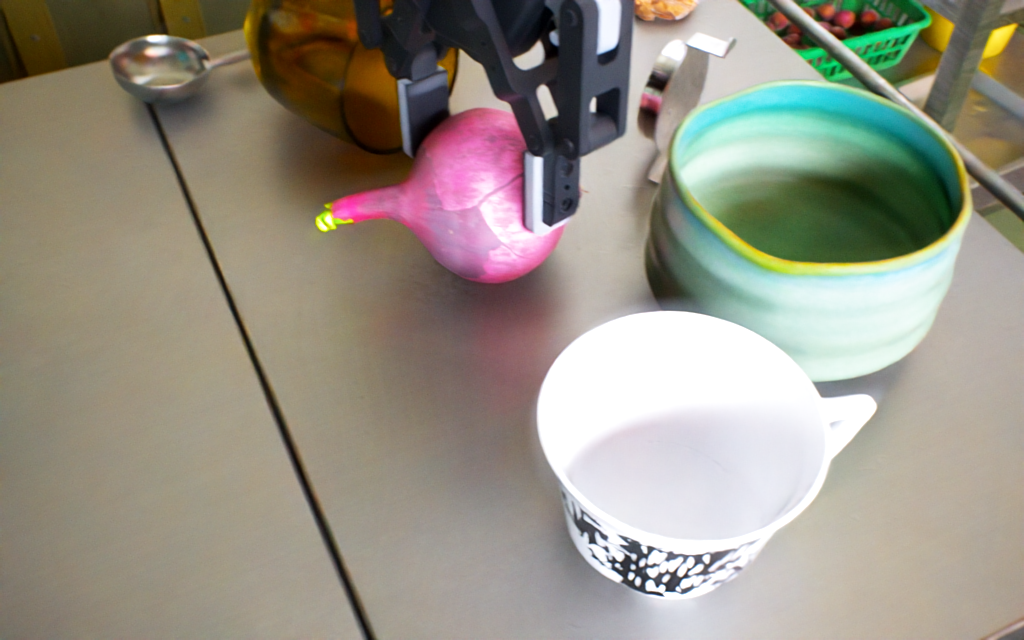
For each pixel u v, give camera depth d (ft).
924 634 1.180
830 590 1.214
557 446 1.103
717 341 1.177
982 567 1.238
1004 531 1.272
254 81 1.847
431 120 1.500
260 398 1.380
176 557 1.222
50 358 1.416
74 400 1.370
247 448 1.326
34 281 1.511
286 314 1.480
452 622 1.176
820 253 1.529
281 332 1.457
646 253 1.454
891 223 1.531
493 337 1.461
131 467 1.303
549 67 1.260
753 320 1.286
